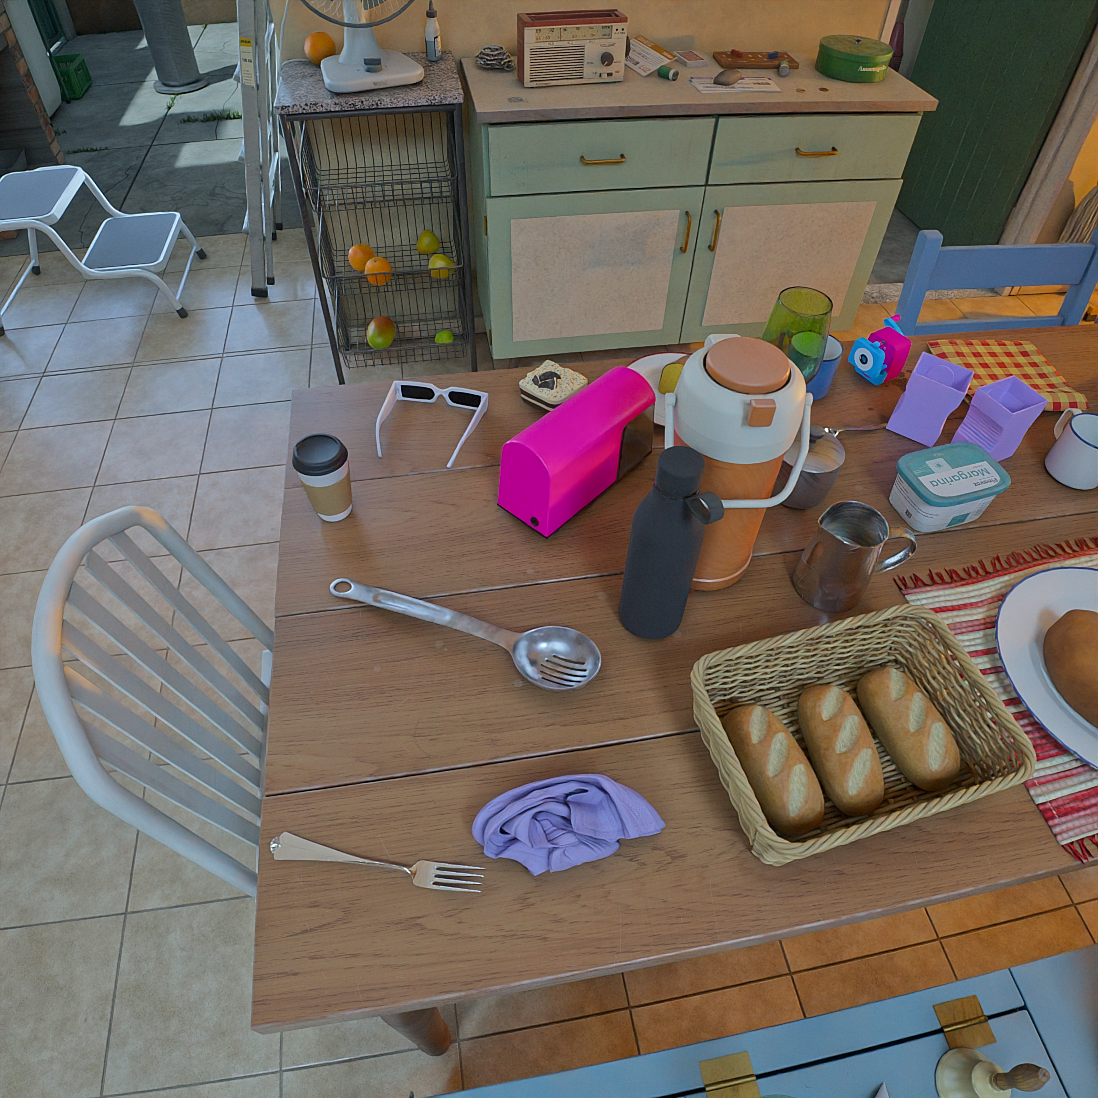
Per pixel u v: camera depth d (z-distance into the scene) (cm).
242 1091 116.9
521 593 88.3
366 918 64.7
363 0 157.7
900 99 179.0
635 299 211.0
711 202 192.6
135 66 450.6
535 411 110.2
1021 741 67.7
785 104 175.2
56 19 481.6
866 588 86.0
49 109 384.7
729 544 82.5
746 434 69.9
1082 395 112.4
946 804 63.7
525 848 65.4
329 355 247.9
